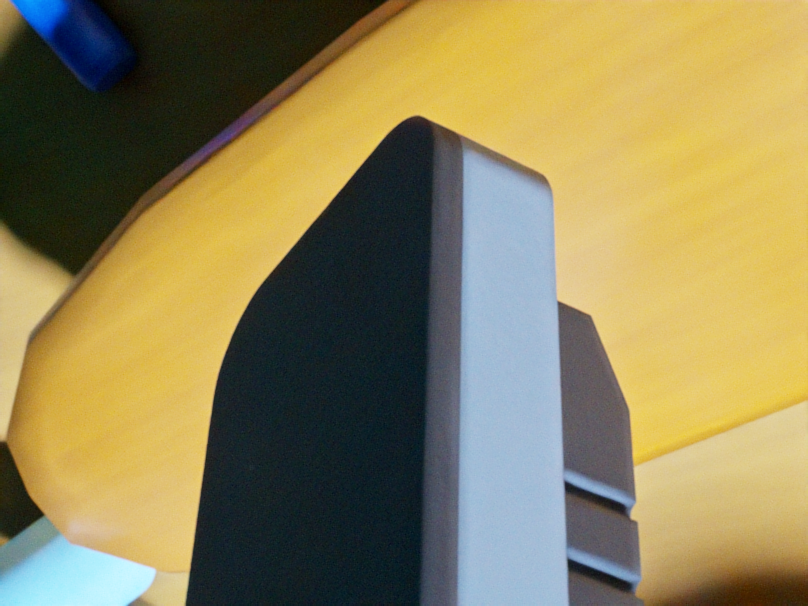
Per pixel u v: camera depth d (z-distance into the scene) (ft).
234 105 0.880
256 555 0.265
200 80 0.884
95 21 0.881
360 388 0.254
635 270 0.596
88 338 0.735
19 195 0.974
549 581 0.226
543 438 0.241
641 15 0.562
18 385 0.769
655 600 0.859
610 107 0.579
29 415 0.770
